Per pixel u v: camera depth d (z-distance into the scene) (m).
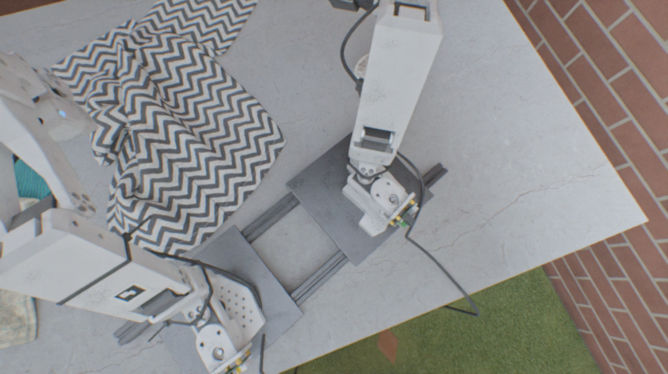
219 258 0.423
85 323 0.421
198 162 0.481
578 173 0.496
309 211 0.444
